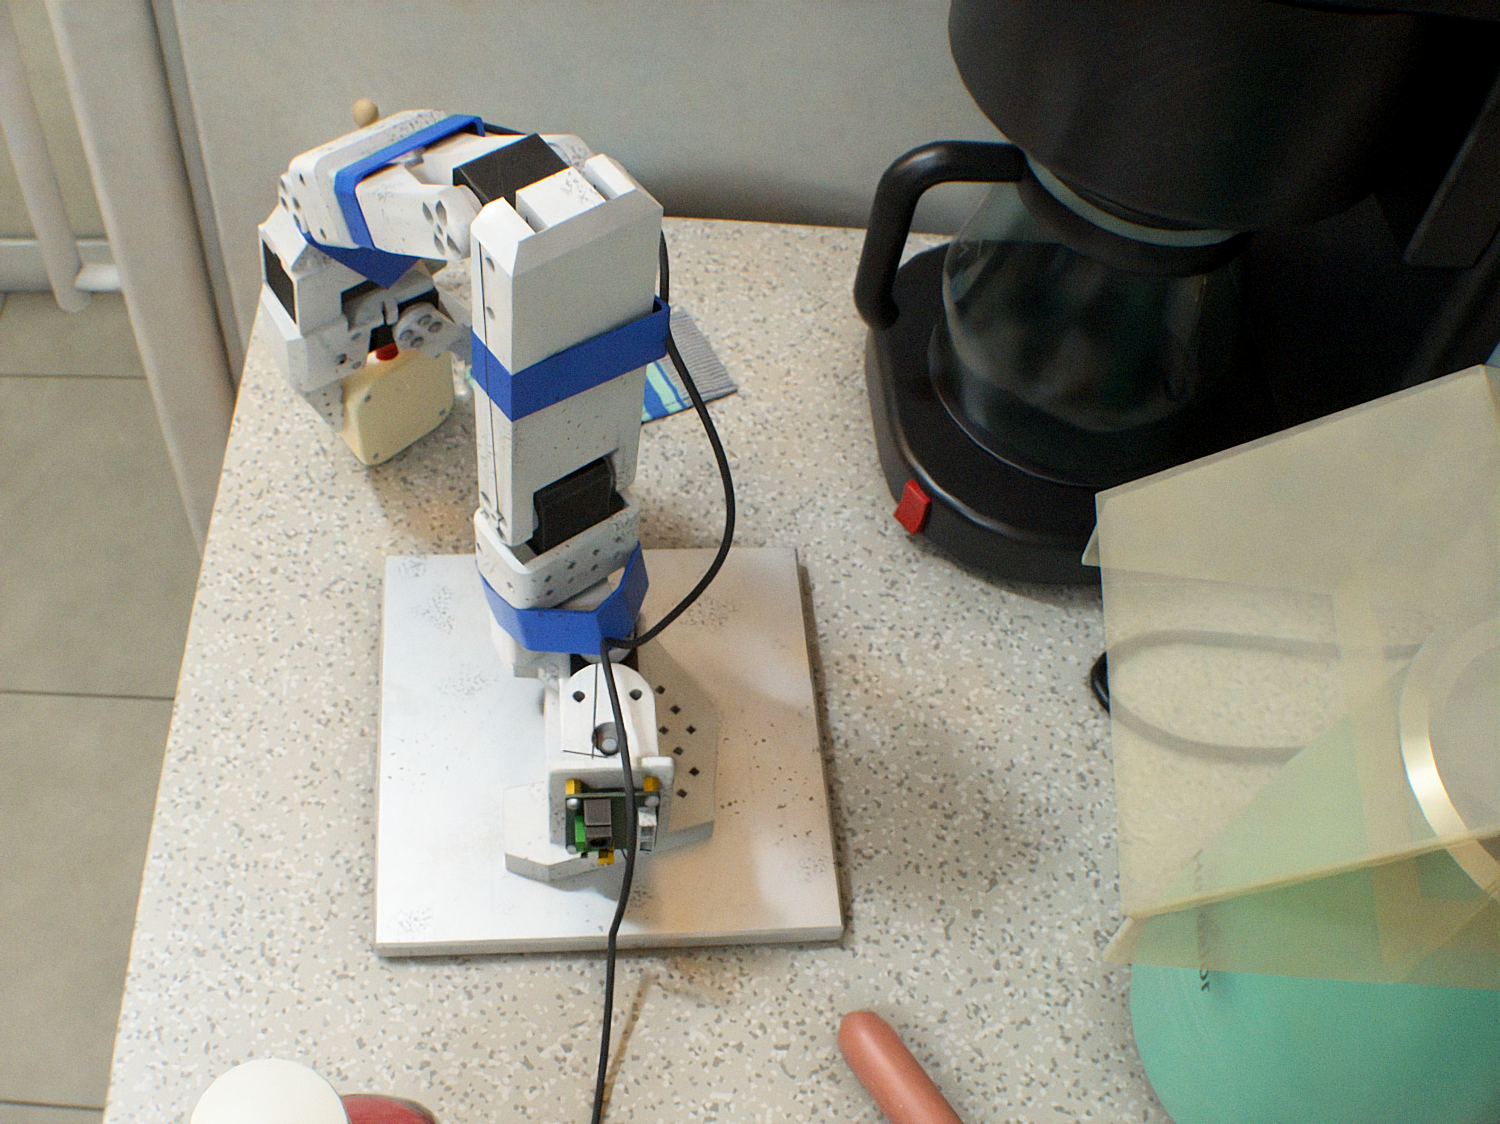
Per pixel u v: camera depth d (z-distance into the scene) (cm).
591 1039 61.2
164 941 62.0
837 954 63.6
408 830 63.8
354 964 62.1
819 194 85.2
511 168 47.0
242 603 70.1
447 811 64.3
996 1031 62.3
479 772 65.3
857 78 78.6
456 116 54.5
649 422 76.6
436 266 66.2
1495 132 50.7
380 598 70.7
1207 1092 56.8
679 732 65.1
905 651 71.0
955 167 62.4
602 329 49.3
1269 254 73.9
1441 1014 46.3
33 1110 147.9
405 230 49.5
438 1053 60.5
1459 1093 48.9
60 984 154.5
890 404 73.1
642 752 57.7
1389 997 47.2
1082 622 72.4
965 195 85.0
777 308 81.0
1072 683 70.7
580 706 58.5
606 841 56.7
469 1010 61.5
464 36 76.5
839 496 75.1
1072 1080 61.5
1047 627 72.1
